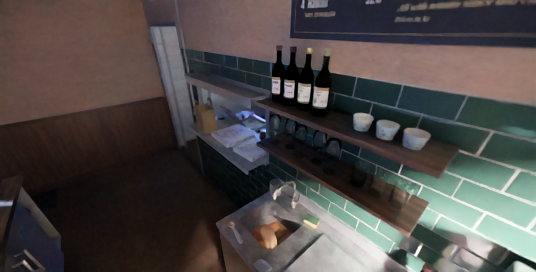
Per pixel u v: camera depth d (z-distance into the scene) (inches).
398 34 29.80
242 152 72.56
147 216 102.71
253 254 48.58
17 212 62.95
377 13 30.90
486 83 26.01
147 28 120.44
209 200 112.43
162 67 128.28
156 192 117.73
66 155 118.36
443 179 32.72
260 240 52.58
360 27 33.29
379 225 44.55
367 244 48.07
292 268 45.09
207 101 90.40
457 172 31.07
